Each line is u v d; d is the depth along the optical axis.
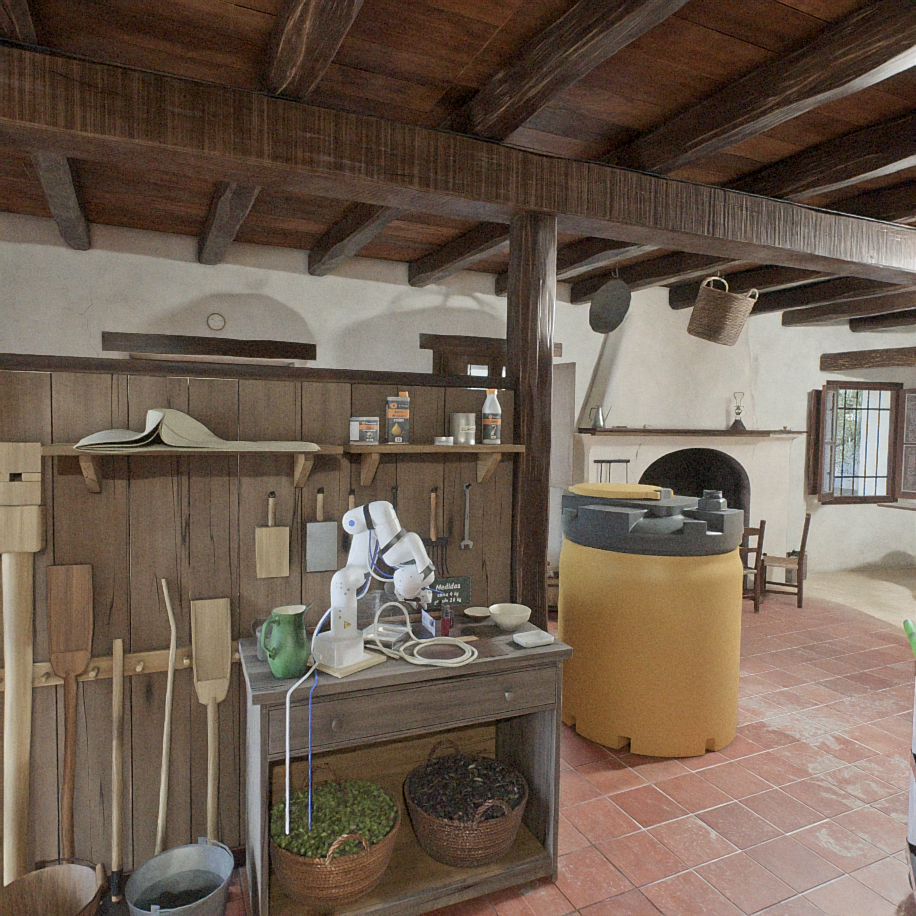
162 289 4.407
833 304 6.355
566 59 1.941
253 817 2.033
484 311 5.440
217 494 2.225
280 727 1.865
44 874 1.872
